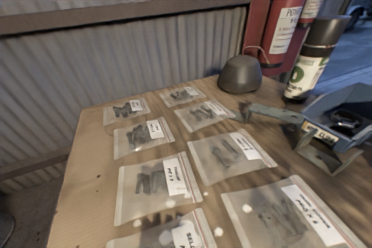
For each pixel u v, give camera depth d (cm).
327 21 30.5
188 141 35.1
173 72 117.6
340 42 378.4
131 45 94.8
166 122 41.6
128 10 76.8
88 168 31.6
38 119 100.1
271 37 99.9
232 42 120.6
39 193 123.9
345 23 30.0
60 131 111.2
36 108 97.1
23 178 123.6
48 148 115.5
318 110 35.0
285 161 28.5
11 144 104.8
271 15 95.4
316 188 24.1
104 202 25.5
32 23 67.2
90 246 20.9
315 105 33.0
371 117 34.1
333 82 223.0
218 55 121.8
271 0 98.7
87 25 81.8
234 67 46.3
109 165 31.7
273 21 95.2
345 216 20.8
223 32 113.3
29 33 76.1
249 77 45.8
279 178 26.0
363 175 25.0
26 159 111.9
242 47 113.7
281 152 30.2
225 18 108.0
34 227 103.7
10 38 74.2
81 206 25.4
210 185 26.2
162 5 80.8
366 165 26.3
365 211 21.0
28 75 85.8
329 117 36.4
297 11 88.6
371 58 280.0
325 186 24.2
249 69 45.1
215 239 20.1
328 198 22.8
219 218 22.1
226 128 37.4
